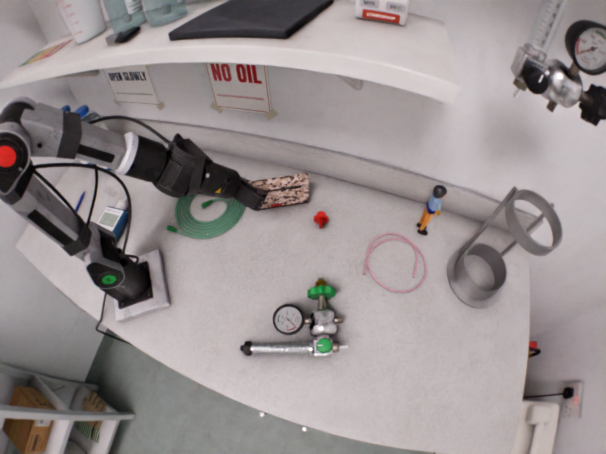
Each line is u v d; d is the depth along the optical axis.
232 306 0.526
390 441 0.386
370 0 0.254
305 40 0.236
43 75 0.329
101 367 1.172
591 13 0.176
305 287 0.547
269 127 0.638
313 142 0.635
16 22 0.378
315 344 0.454
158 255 0.565
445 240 0.597
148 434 1.018
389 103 0.483
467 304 0.513
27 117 0.182
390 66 0.209
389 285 0.546
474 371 0.441
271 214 0.637
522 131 0.403
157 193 0.677
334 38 0.240
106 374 1.163
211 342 0.487
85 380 1.044
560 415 0.661
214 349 0.480
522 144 0.423
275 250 0.590
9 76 0.386
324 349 0.427
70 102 0.723
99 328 1.152
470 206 0.595
